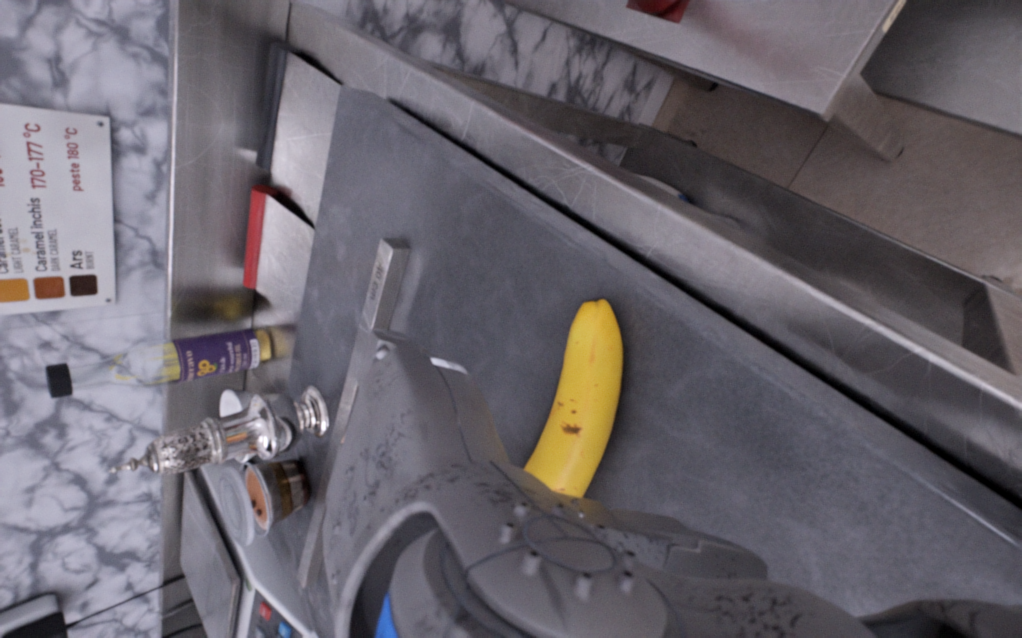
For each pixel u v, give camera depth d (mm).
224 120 491
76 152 453
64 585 742
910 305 715
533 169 299
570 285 247
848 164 922
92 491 681
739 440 199
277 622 597
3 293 477
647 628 74
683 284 244
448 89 341
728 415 201
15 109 411
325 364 441
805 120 959
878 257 733
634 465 235
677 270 245
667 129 1146
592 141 985
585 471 230
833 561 182
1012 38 561
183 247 535
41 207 459
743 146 1041
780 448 189
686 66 501
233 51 463
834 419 177
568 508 106
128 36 440
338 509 158
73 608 780
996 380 178
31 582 700
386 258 328
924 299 703
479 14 658
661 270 251
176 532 776
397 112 353
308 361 464
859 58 407
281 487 471
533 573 77
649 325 220
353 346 402
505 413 290
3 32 390
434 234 314
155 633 954
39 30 402
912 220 870
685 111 1113
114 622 860
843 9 409
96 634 848
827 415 178
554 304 255
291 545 554
